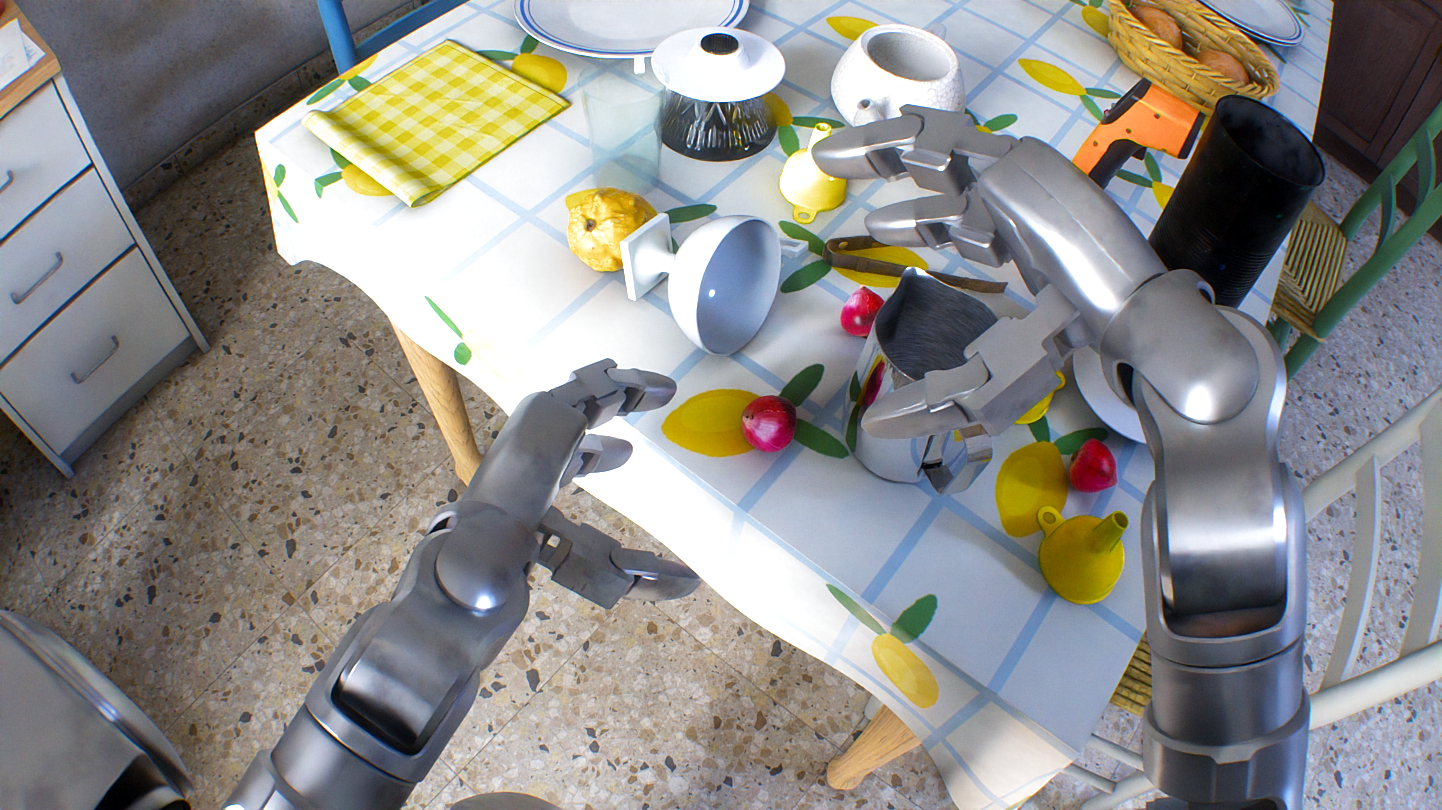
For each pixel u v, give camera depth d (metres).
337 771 0.285
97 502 1.329
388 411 1.470
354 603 1.268
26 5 1.201
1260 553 0.213
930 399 0.316
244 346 1.540
